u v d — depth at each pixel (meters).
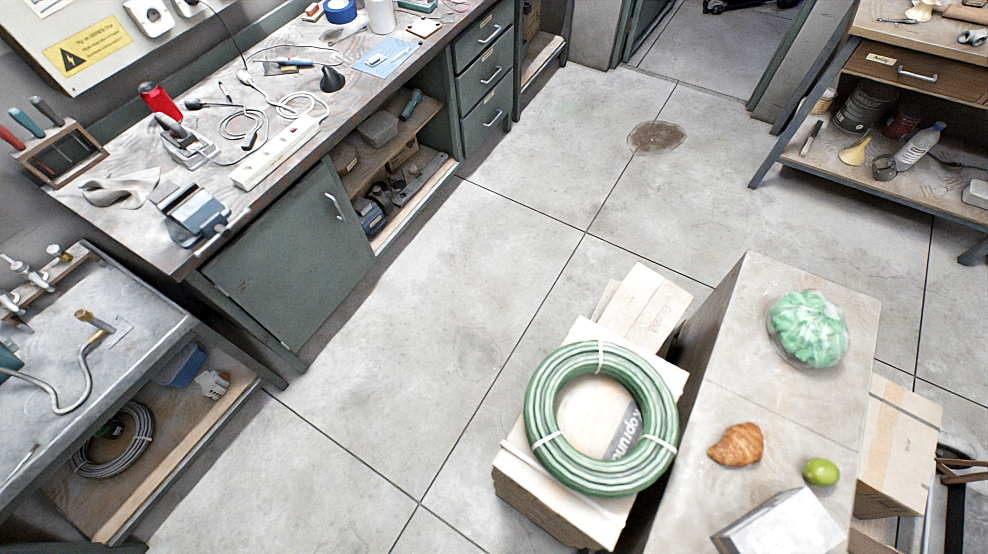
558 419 1.008
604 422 0.997
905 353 1.800
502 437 1.673
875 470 1.242
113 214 1.191
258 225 1.265
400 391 1.779
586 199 2.290
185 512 1.570
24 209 1.269
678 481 0.976
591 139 2.529
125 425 1.549
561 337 1.883
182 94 1.464
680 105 2.663
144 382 1.215
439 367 1.828
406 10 1.706
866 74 1.673
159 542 1.523
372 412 1.738
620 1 2.481
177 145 1.254
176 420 1.556
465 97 1.947
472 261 2.105
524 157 2.468
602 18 2.606
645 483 0.865
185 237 1.113
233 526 1.542
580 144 2.509
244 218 1.199
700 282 2.010
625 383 1.013
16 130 1.183
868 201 2.226
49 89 1.204
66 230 1.381
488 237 2.178
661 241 2.134
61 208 1.345
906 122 2.020
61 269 1.293
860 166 2.023
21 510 1.590
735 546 0.827
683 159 2.422
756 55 2.907
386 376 1.814
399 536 1.517
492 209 2.273
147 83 1.302
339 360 1.858
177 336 1.237
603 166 2.412
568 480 0.873
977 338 1.825
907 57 1.570
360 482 1.604
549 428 0.921
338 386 1.798
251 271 1.318
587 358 0.998
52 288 1.227
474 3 1.718
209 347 1.701
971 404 1.686
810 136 2.114
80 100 1.271
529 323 1.925
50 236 1.352
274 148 1.252
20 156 1.144
